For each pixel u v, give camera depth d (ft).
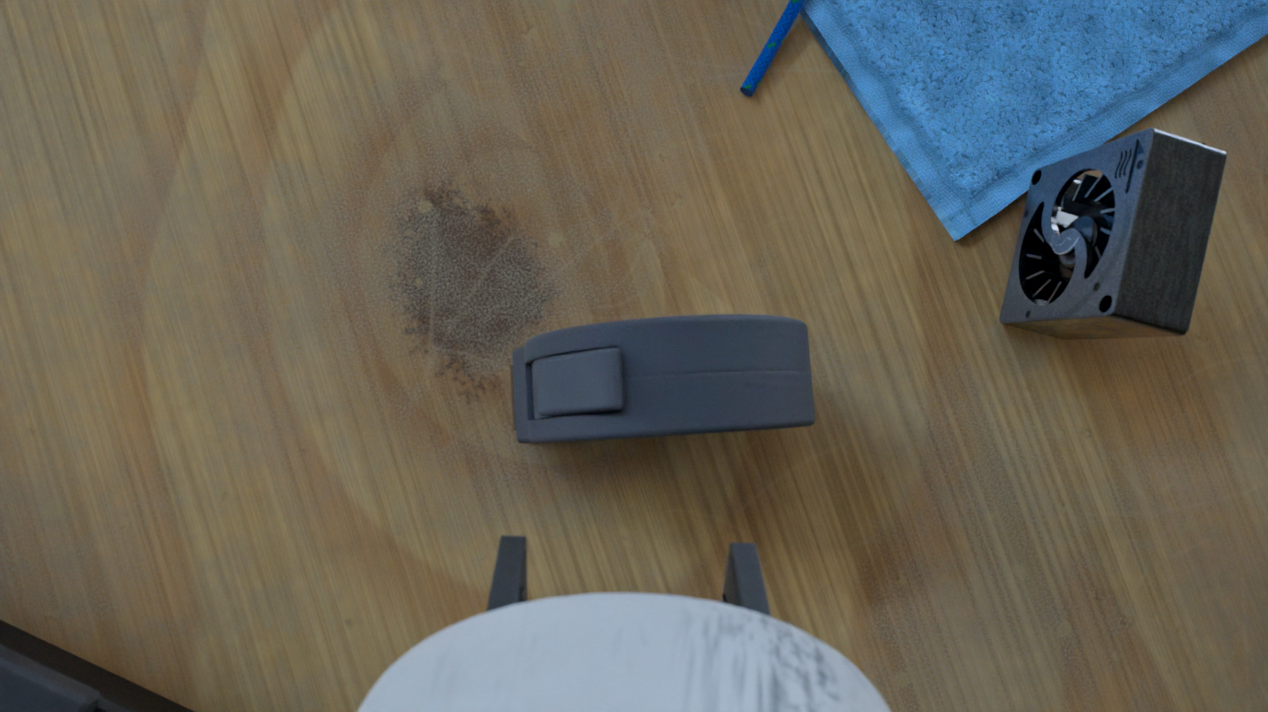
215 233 0.729
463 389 0.731
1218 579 0.761
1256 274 0.791
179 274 0.724
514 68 0.761
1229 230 0.793
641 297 0.749
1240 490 0.770
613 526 0.729
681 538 0.732
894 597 0.739
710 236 0.759
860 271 0.765
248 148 0.738
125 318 0.717
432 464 0.723
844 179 0.772
